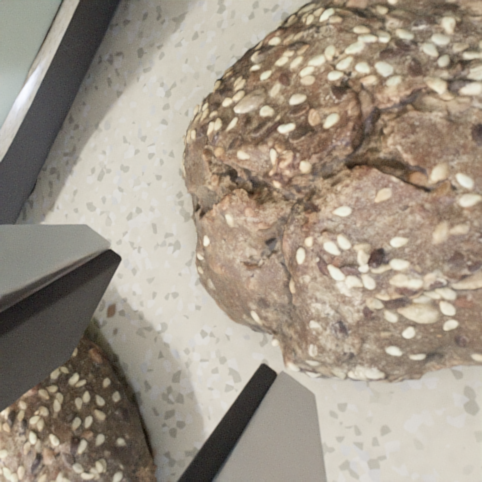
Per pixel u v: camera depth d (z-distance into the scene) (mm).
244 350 208
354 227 154
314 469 54
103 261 70
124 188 251
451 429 167
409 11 156
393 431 176
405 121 148
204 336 218
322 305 164
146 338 234
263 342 204
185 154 207
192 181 198
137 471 209
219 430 55
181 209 232
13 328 56
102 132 263
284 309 181
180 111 239
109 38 268
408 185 147
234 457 50
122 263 246
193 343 221
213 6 236
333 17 165
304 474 52
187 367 221
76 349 233
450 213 145
